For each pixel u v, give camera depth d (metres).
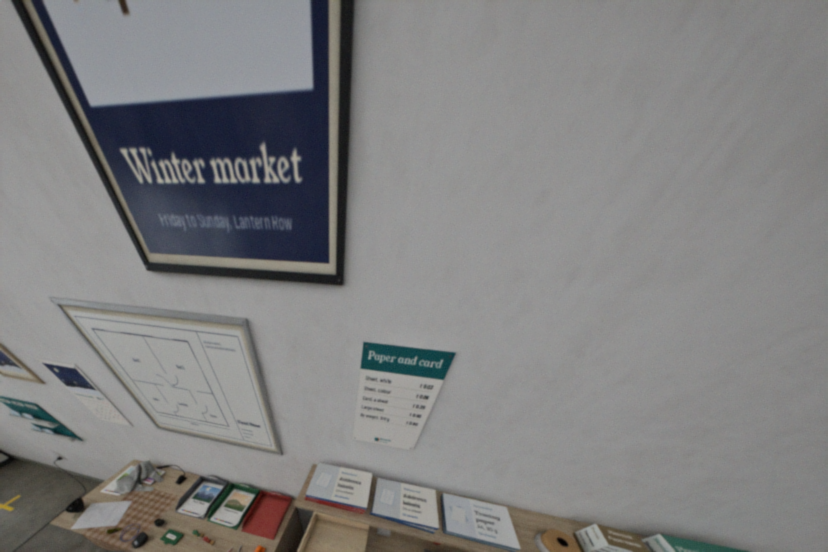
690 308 0.438
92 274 0.713
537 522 0.974
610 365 0.540
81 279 0.737
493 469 0.891
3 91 0.461
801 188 0.325
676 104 0.304
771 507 0.705
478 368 0.623
